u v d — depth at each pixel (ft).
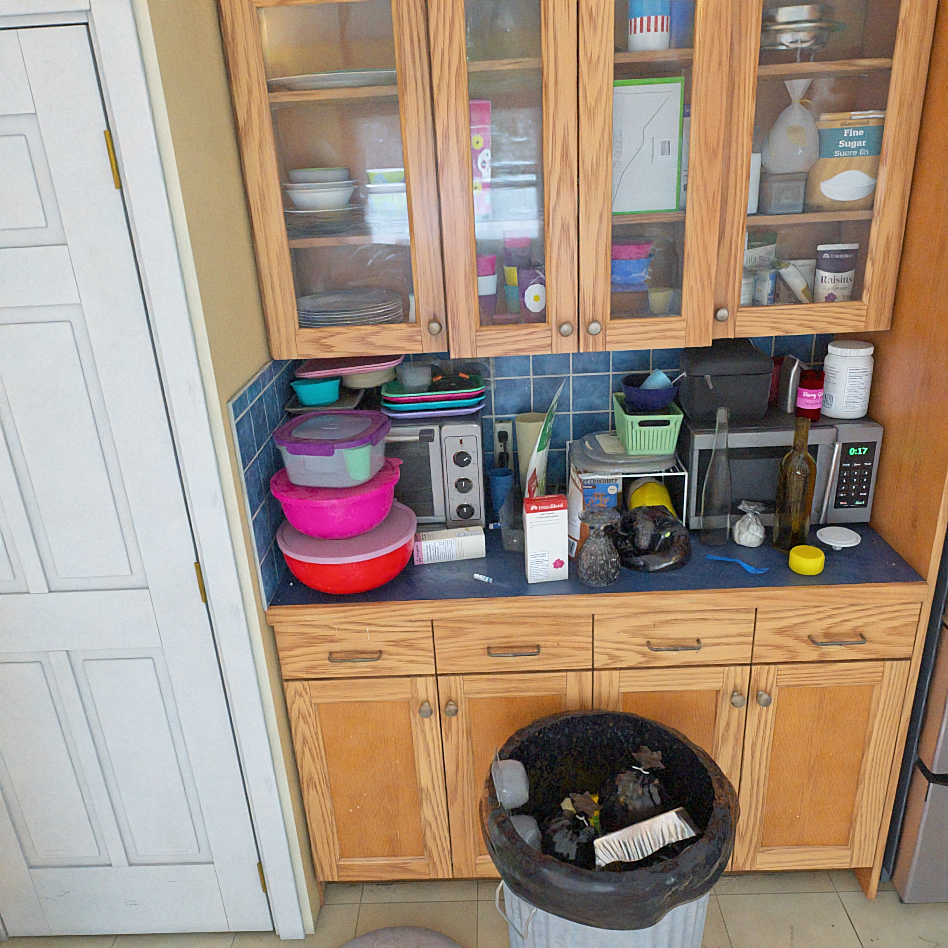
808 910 6.596
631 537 5.958
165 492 5.135
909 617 5.617
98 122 4.307
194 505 5.103
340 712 6.050
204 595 5.386
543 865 4.564
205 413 4.870
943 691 5.596
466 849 6.517
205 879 6.431
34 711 5.830
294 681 5.918
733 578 5.679
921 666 5.879
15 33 4.152
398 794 6.347
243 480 5.230
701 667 5.812
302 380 6.467
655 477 7.339
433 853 6.539
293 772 6.207
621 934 4.666
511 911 5.261
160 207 4.414
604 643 5.740
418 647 5.779
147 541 5.272
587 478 6.200
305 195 5.858
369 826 6.480
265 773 5.930
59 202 4.467
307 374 6.363
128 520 5.248
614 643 5.739
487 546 6.330
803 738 6.072
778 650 5.739
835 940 6.341
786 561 5.861
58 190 4.443
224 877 6.419
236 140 5.460
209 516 5.131
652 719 6.028
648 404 6.168
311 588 5.867
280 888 6.376
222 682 5.709
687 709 5.987
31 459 5.073
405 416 6.249
